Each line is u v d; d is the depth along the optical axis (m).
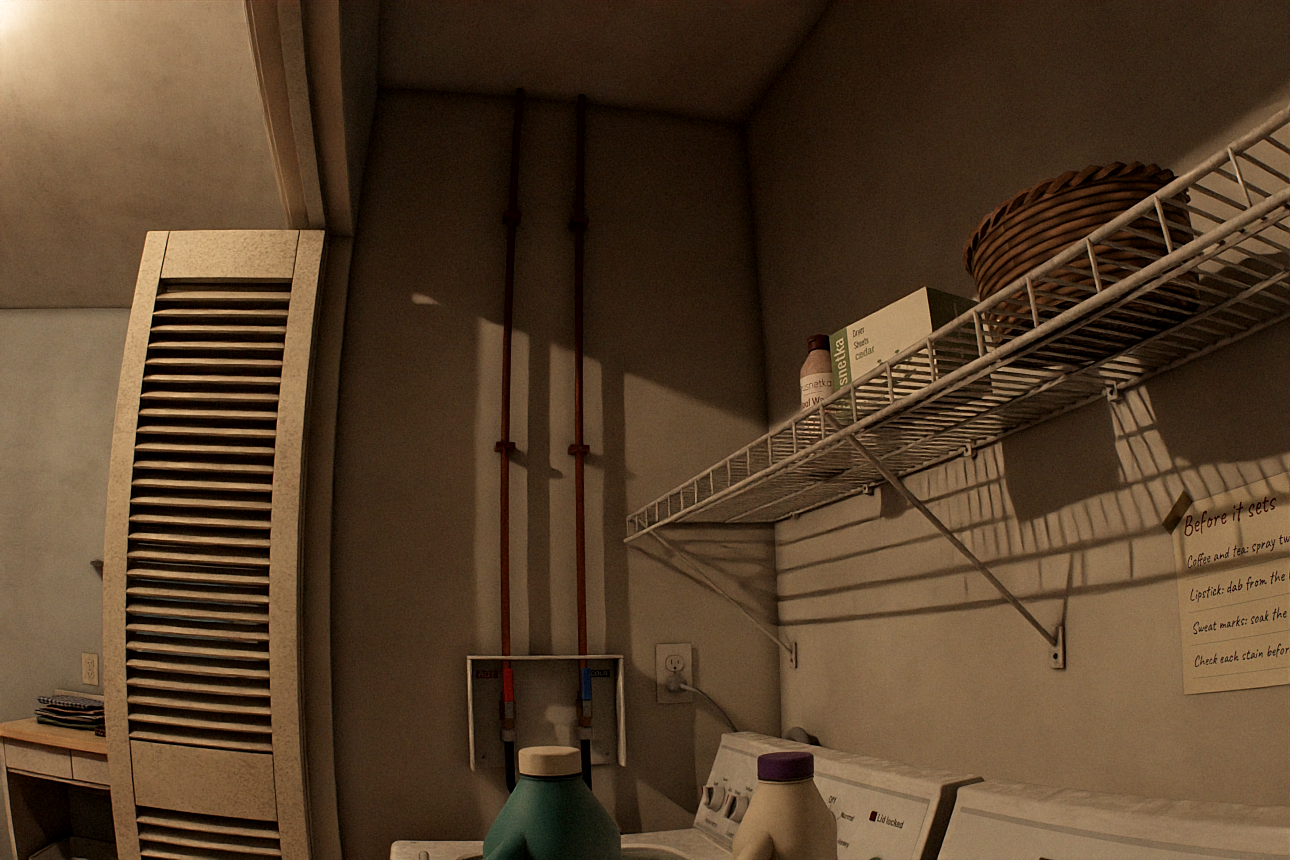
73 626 2.381
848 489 1.400
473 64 1.631
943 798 0.807
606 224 1.744
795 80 1.624
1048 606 0.898
